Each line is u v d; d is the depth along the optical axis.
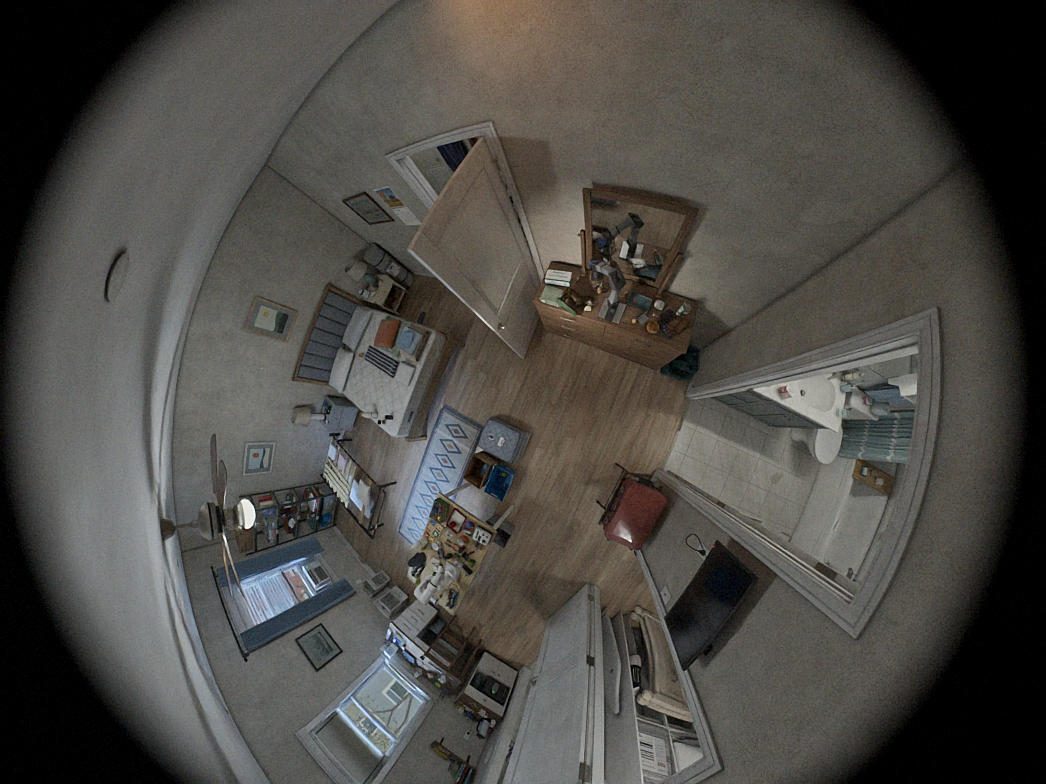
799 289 0.738
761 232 0.673
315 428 3.189
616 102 0.510
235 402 1.907
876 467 0.834
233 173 0.413
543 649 1.658
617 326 1.624
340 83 0.554
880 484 0.766
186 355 1.261
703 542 0.931
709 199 0.707
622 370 2.354
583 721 0.656
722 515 0.887
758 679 0.253
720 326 1.529
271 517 2.387
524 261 1.855
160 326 0.333
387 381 2.685
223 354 1.646
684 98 0.386
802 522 1.320
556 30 0.315
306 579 2.341
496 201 1.207
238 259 1.460
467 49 0.425
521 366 2.755
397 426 2.529
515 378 2.760
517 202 1.316
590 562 2.145
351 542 3.440
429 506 2.922
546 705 0.946
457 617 2.539
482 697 1.581
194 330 1.280
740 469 1.758
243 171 0.554
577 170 0.917
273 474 2.602
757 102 0.264
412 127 0.864
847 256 0.419
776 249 0.687
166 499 0.714
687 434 2.025
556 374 2.598
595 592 1.946
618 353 2.181
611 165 0.808
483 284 1.447
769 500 1.570
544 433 2.551
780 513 1.491
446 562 1.927
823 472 1.298
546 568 2.291
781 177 0.416
